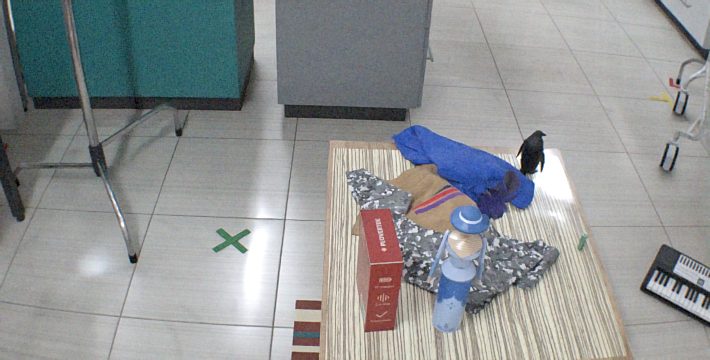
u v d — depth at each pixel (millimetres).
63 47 2404
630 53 3283
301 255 2020
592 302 1113
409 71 2473
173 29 2374
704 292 1854
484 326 1069
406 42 2394
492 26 3405
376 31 2365
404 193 1297
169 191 2231
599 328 1065
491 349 1030
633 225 2183
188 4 2310
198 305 1838
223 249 2024
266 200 2217
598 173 2416
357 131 2563
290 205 2203
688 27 3431
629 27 3568
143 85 2530
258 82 2831
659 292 1880
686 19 3448
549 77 2994
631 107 2828
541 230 1263
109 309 1798
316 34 2372
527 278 1146
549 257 1180
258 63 2966
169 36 2393
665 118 2774
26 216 2084
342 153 1436
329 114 2610
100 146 2096
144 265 1948
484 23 3429
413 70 2470
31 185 2217
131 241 1908
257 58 3003
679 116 2799
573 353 1022
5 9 2276
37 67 2458
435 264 983
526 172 1393
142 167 2330
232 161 2380
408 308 1097
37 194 2180
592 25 3531
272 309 1844
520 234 1252
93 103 2610
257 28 3259
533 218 1290
